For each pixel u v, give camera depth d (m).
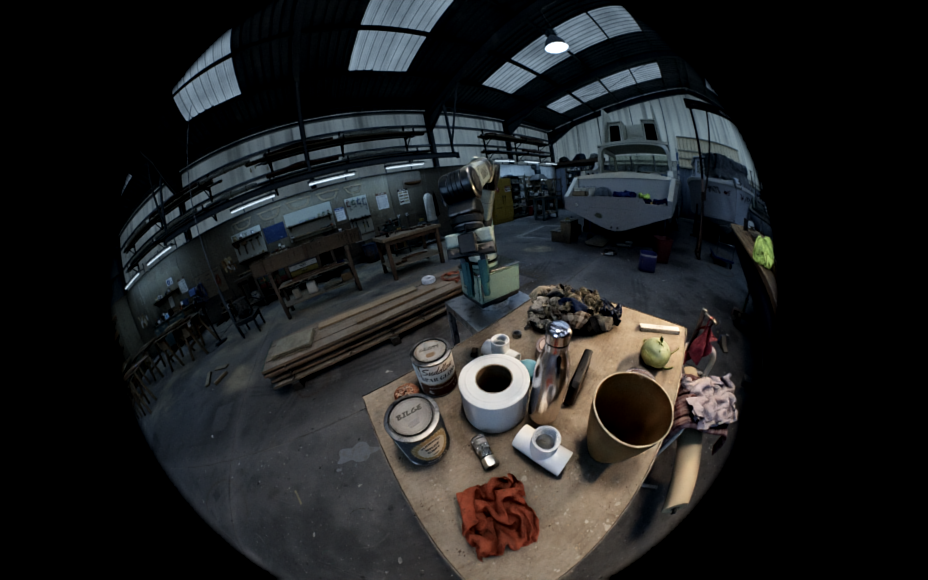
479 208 0.382
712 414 0.197
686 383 0.352
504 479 0.274
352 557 0.380
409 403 0.360
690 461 0.181
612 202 2.561
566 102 5.881
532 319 0.661
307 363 1.603
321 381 1.597
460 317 1.083
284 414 1.244
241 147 3.207
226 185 3.305
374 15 1.576
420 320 2.080
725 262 1.601
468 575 0.119
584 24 1.568
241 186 3.575
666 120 3.792
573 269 2.744
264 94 2.308
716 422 0.169
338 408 1.309
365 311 2.057
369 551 0.430
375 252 5.482
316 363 1.618
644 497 0.350
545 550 0.134
